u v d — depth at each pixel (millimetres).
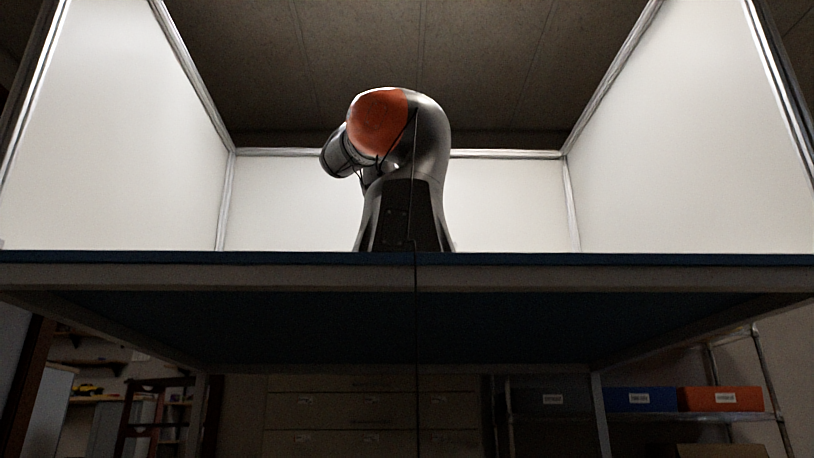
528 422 2614
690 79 1469
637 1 2345
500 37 2555
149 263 902
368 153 1177
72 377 3367
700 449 2221
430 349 1740
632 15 2422
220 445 2565
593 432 2595
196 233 2034
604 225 2048
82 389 5651
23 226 1058
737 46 1274
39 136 1105
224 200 2347
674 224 1547
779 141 1136
